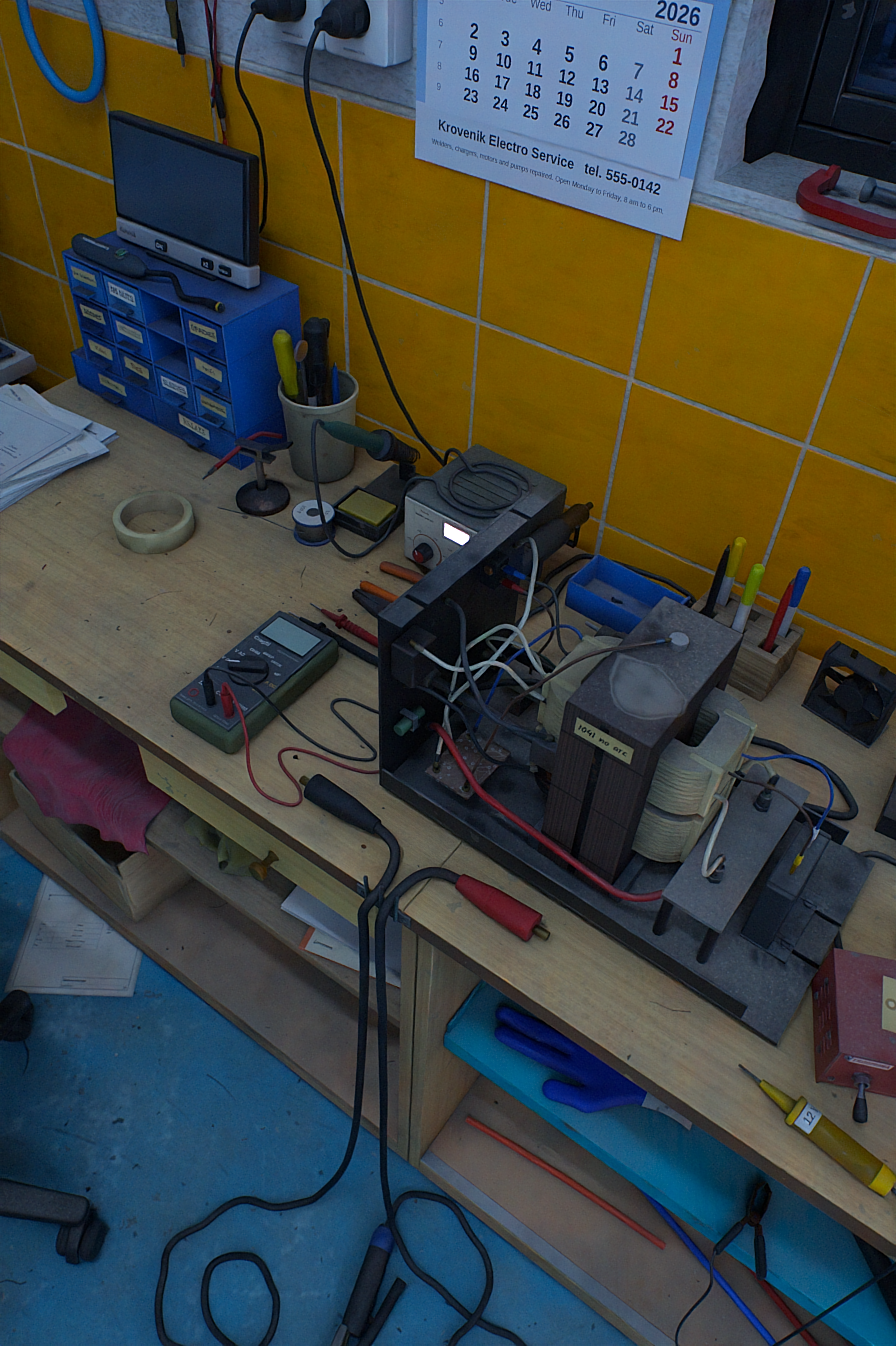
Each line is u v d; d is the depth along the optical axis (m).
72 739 1.427
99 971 1.676
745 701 1.071
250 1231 1.416
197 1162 1.476
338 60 1.113
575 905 0.868
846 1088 0.788
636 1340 1.262
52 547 1.198
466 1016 1.159
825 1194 0.733
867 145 0.953
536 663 0.843
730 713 0.817
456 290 1.190
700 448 1.116
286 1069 1.576
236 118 1.237
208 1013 1.634
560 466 1.251
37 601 1.132
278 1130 1.512
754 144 0.976
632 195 0.991
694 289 1.013
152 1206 1.433
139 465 1.320
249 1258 1.385
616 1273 1.284
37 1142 1.486
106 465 1.317
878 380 0.956
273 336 1.199
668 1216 1.325
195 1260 1.389
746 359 1.023
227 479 1.306
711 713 0.822
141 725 1.013
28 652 1.077
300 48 1.134
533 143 1.021
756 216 0.936
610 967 0.851
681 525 1.192
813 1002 0.828
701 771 0.774
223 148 1.147
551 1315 1.361
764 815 0.874
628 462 1.185
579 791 0.821
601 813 0.819
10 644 1.084
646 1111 1.093
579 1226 1.320
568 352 1.146
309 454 1.273
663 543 1.224
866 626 1.122
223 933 1.591
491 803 0.890
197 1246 1.401
